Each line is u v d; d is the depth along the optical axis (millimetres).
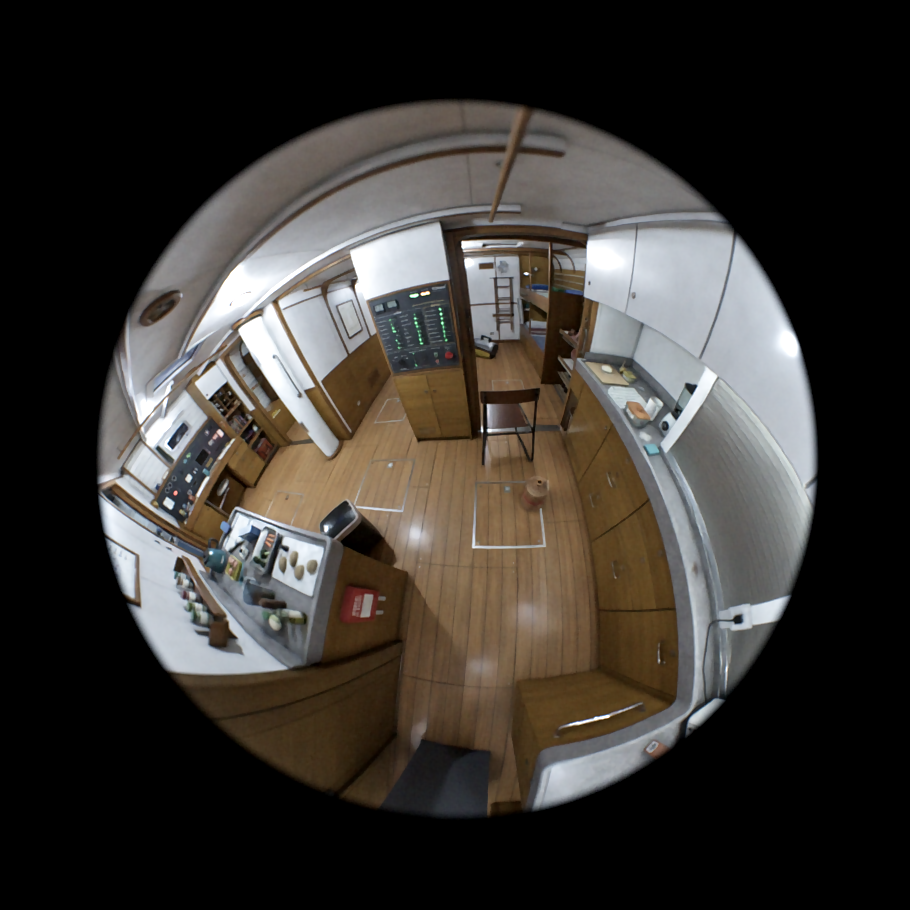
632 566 748
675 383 849
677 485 619
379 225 558
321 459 2458
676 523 503
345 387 2428
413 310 1194
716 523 355
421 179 235
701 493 464
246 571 626
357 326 2485
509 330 3881
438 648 1035
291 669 303
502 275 2910
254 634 356
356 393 2695
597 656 773
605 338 1239
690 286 227
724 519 316
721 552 295
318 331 1757
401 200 355
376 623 897
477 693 776
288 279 716
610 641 704
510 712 635
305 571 637
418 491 1928
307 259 615
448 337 1362
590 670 717
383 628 954
